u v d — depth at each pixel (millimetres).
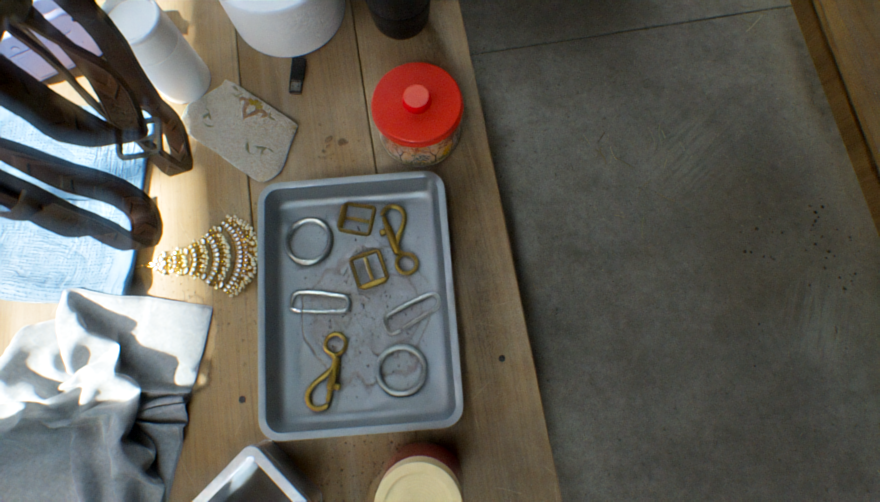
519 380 558
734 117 1493
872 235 1409
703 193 1442
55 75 648
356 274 573
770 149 1469
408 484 434
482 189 607
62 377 558
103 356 559
